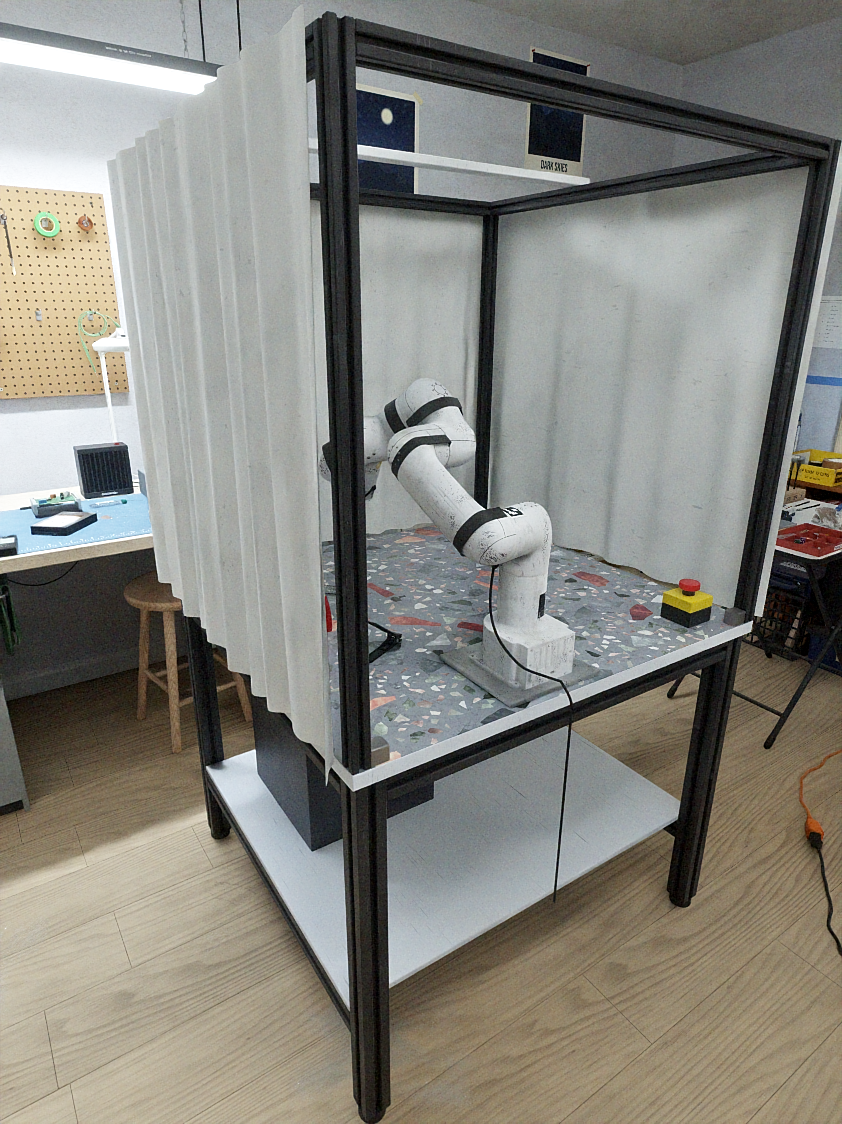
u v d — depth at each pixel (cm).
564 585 156.2
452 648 126.9
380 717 105.3
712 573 146.0
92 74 180.6
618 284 154.9
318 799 143.2
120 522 196.6
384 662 121.7
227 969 146.8
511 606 112.8
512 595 112.1
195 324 108.0
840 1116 120.6
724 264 133.5
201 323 99.7
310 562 88.7
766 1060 129.5
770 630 282.2
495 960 149.2
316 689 95.3
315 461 76.9
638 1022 136.3
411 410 117.9
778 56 304.0
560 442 176.0
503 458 195.2
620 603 146.8
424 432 110.5
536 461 188.3
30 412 226.4
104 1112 120.6
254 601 105.3
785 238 121.8
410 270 174.4
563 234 165.2
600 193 147.4
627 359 155.7
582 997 141.2
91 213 218.4
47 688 253.1
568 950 151.6
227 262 90.0
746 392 132.6
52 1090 123.9
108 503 215.6
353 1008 112.3
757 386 130.7
